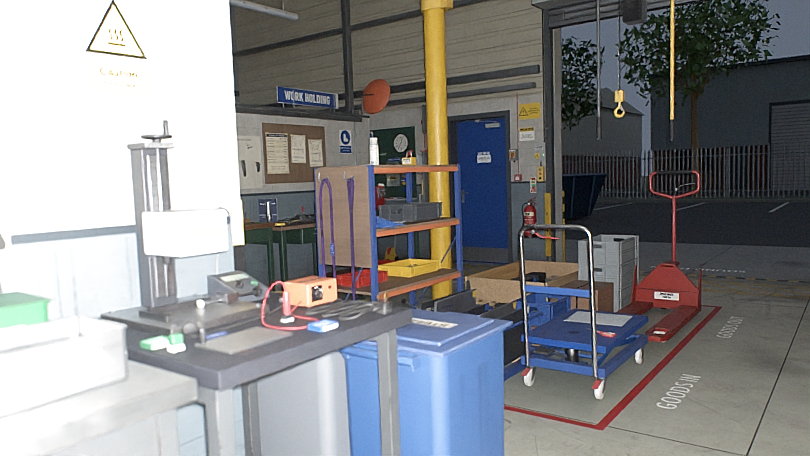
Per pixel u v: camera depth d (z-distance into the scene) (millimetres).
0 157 1496
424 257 9127
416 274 4449
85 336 1078
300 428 2161
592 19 7187
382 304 1623
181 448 1916
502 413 2089
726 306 5535
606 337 3521
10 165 1514
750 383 3561
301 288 1721
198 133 1938
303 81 10303
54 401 1042
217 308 1663
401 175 9226
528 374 3613
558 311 4545
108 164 1710
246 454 2080
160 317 1524
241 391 2065
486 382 1990
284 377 2185
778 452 2696
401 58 9088
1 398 974
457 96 8473
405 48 9026
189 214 1550
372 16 9314
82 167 1653
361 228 3866
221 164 2010
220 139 2005
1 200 1500
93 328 1210
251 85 11120
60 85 1603
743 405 3238
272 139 6342
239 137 6010
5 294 1403
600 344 3383
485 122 8513
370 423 1958
